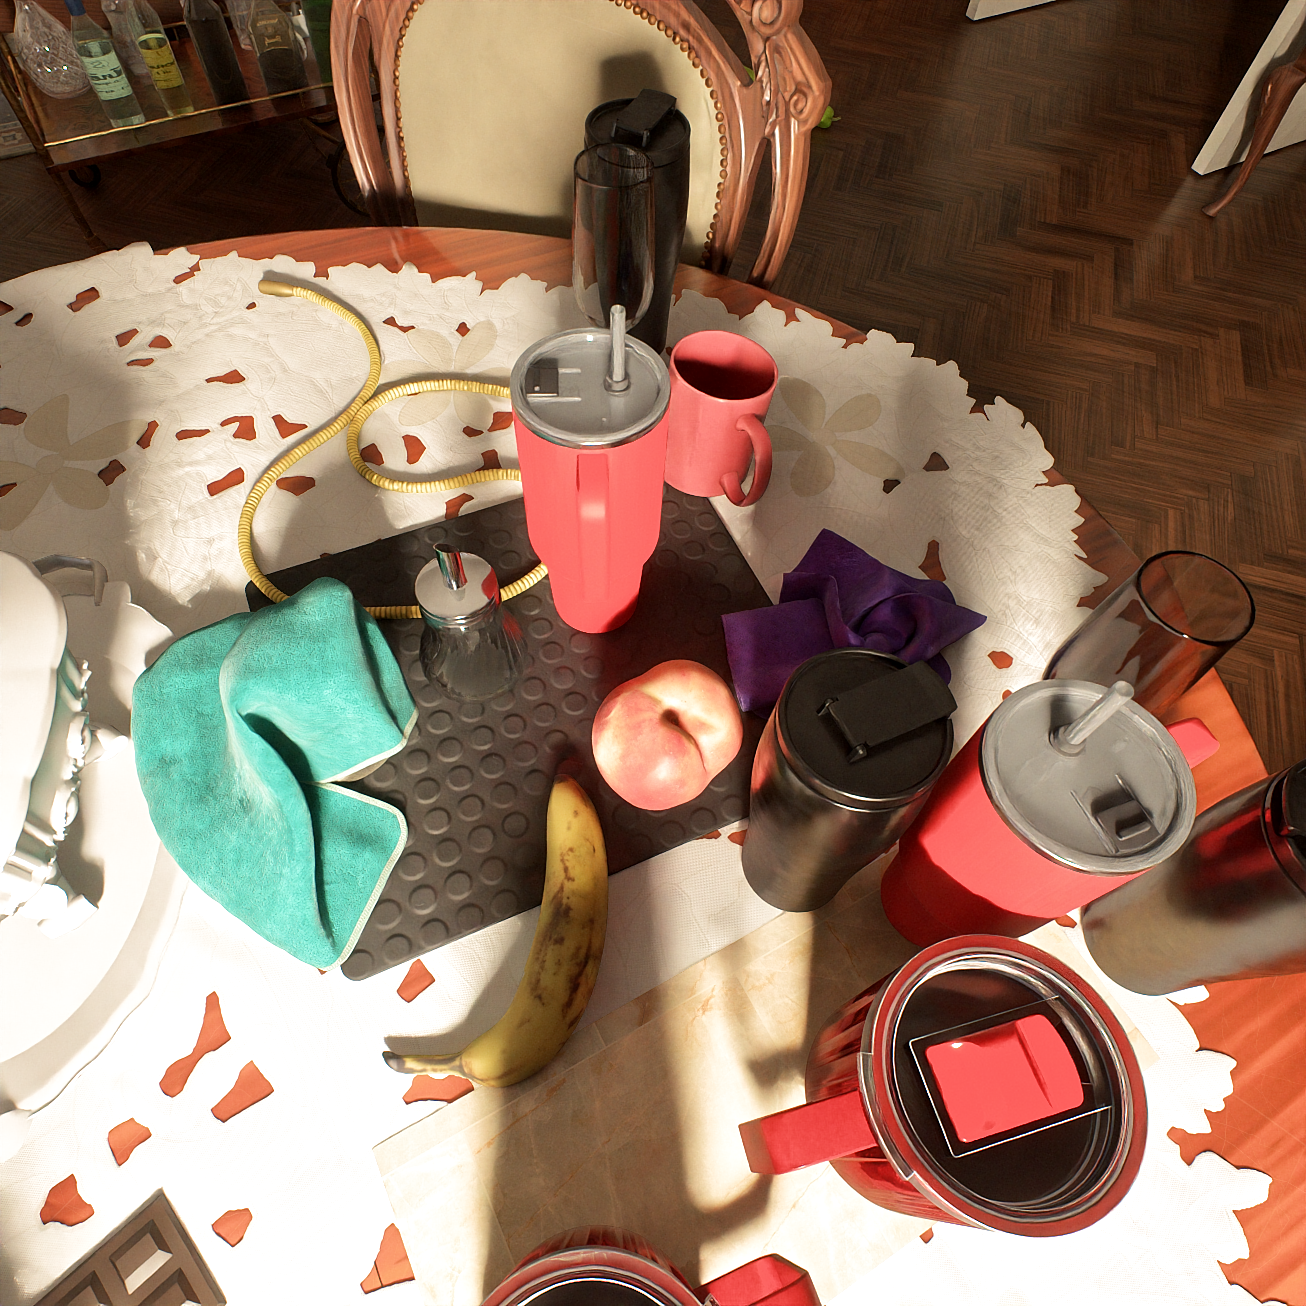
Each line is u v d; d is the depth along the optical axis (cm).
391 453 69.9
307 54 202.5
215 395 72.5
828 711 37.9
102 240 206.7
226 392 72.8
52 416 70.6
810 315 80.8
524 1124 45.5
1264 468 181.4
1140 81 265.5
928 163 237.3
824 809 37.0
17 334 75.5
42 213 211.3
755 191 227.3
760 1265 40.8
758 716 58.2
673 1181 44.4
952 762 39.9
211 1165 44.1
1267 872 36.3
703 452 63.9
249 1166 44.2
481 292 80.9
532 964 46.4
